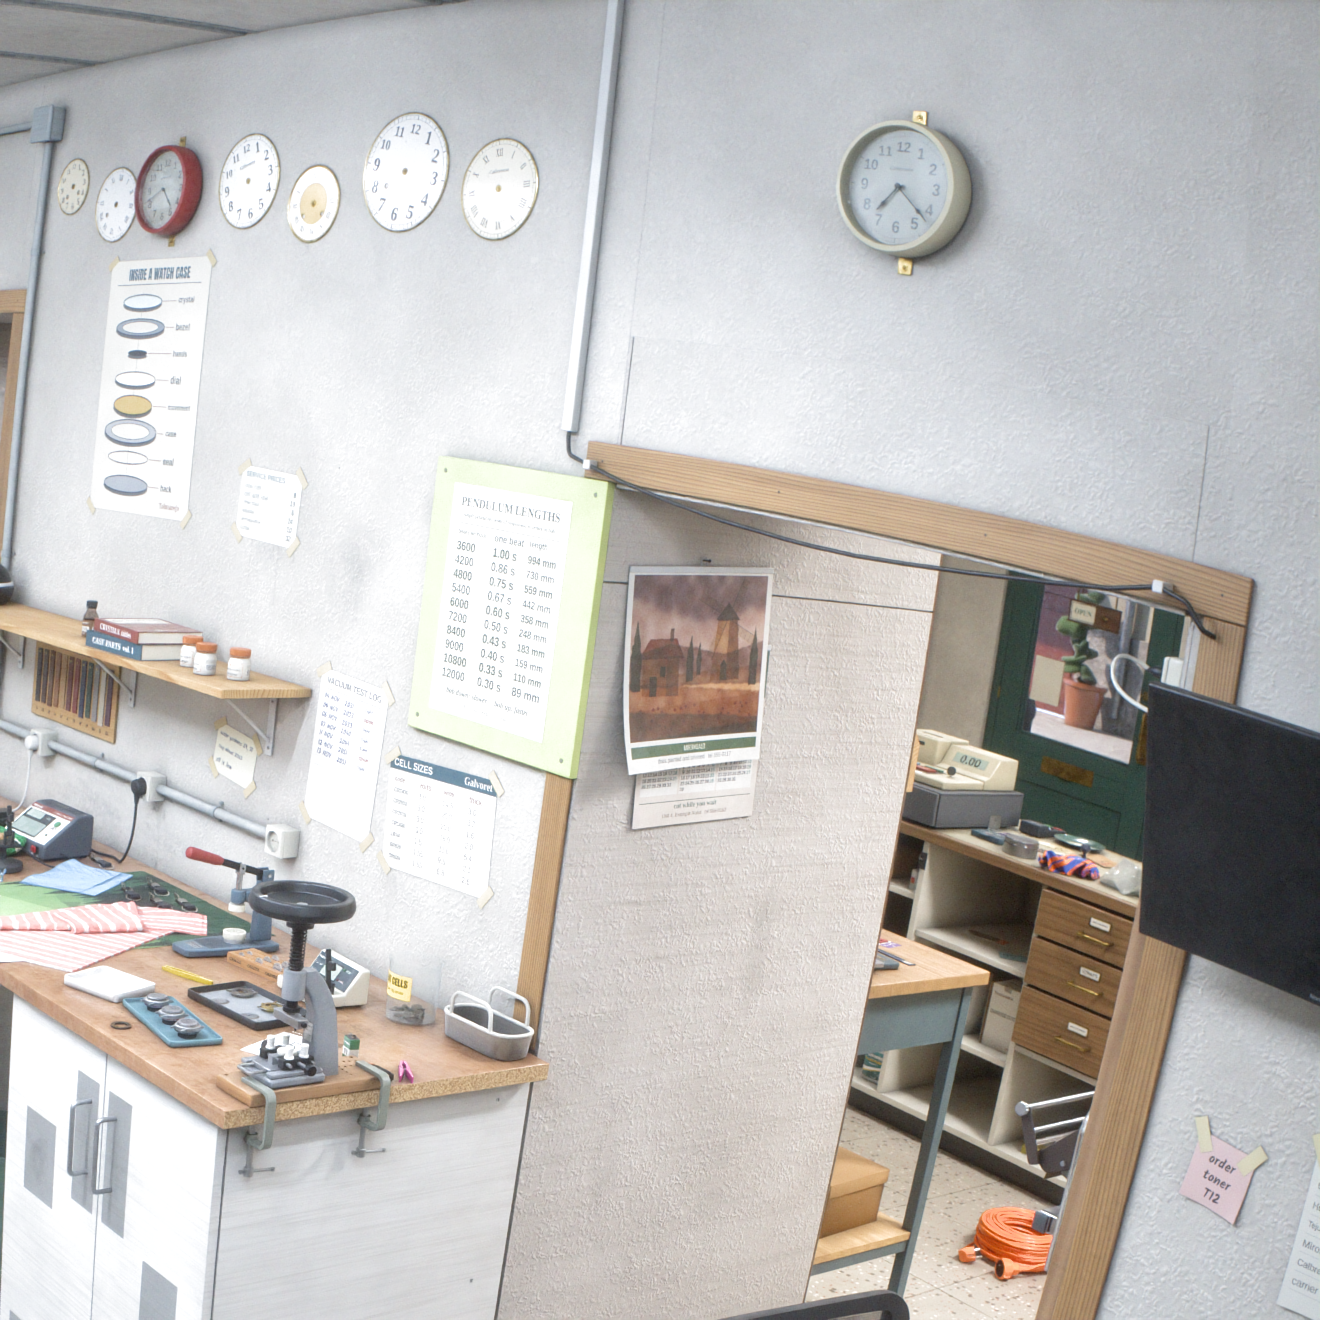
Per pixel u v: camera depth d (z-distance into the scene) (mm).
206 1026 3273
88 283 4105
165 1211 3180
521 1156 3422
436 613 3328
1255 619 2100
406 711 3469
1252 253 1945
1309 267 1885
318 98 3329
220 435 3788
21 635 4173
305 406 3546
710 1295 3886
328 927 3771
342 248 3366
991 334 2311
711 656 3193
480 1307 3502
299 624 3683
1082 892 5022
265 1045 3072
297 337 3526
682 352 2767
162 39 3567
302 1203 3165
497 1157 3376
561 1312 3644
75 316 4172
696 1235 3784
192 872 4134
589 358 2928
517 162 2948
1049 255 2196
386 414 3360
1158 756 2105
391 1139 3220
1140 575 2214
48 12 3276
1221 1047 2271
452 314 3164
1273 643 2088
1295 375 1954
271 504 3687
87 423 4199
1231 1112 2274
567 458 3017
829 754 3469
